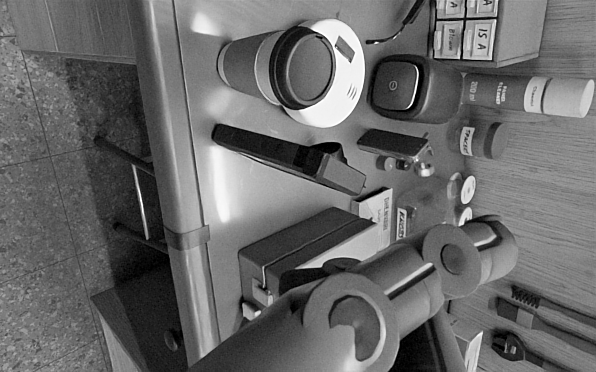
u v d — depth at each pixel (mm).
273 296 425
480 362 898
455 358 95
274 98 333
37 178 1067
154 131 379
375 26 529
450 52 596
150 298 1211
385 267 96
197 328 448
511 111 710
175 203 396
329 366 76
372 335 83
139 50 357
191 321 446
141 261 1322
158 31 344
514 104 627
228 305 469
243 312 468
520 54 596
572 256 700
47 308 1159
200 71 379
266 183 465
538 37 627
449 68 530
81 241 1180
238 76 355
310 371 74
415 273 96
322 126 454
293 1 432
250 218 461
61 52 733
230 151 422
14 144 1016
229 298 467
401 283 93
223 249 445
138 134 1220
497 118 731
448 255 101
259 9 406
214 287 449
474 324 883
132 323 1112
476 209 808
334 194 551
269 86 324
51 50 711
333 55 336
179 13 353
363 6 505
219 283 452
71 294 1195
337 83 448
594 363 722
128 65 1155
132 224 1273
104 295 1236
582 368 739
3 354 1111
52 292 1158
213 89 392
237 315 482
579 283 703
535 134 691
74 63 1063
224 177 424
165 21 346
